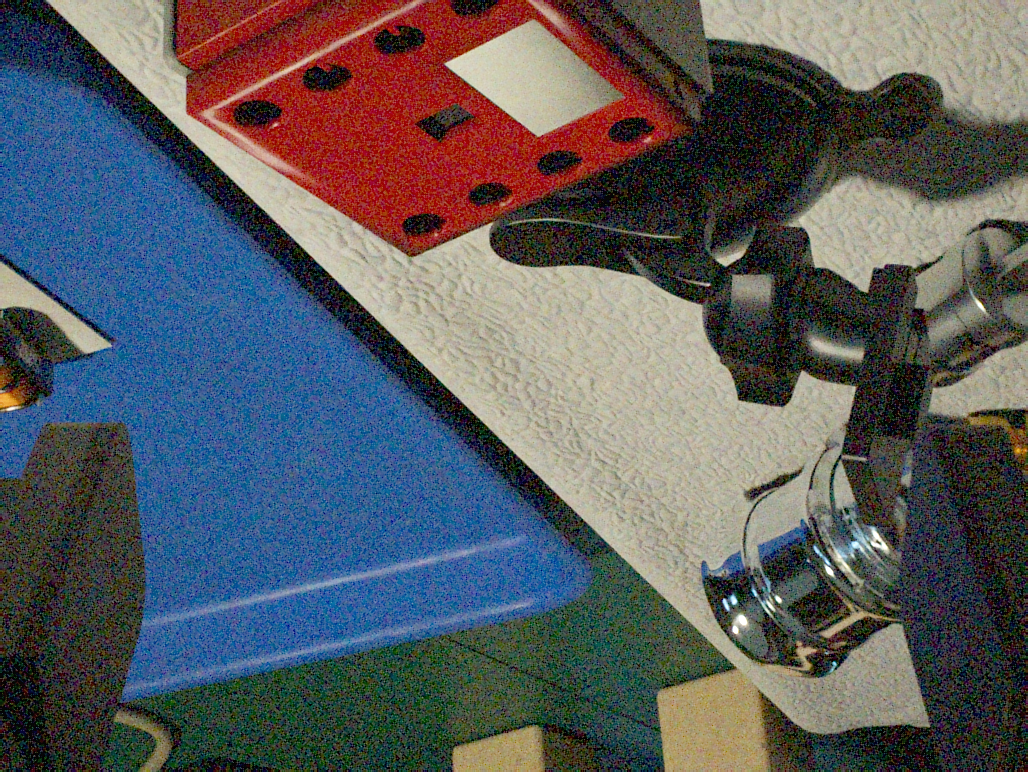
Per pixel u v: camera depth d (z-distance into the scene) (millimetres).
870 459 373
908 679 770
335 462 637
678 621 791
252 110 226
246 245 470
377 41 209
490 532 694
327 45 207
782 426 565
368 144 223
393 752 920
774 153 417
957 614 158
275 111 227
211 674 730
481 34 207
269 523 675
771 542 561
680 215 416
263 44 213
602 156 228
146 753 898
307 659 719
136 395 588
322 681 828
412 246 243
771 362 396
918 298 474
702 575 580
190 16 218
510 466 654
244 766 919
